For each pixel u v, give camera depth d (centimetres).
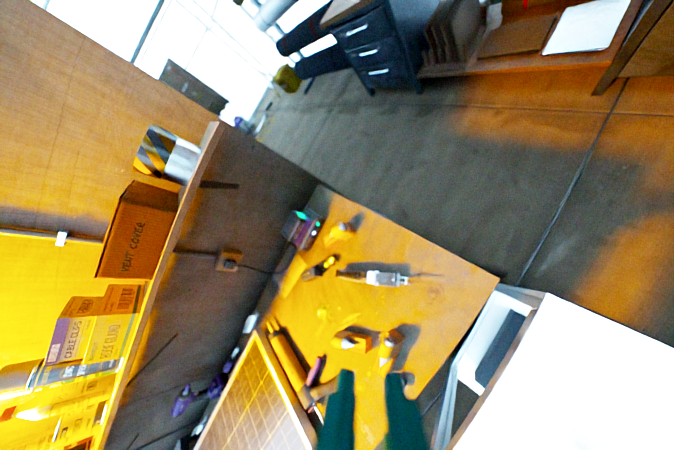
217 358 88.3
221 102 393.0
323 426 7.0
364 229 60.2
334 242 62.0
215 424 73.5
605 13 74.4
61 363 36.2
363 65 160.3
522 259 90.9
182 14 309.9
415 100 163.5
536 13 96.5
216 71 387.1
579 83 91.0
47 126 29.8
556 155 91.5
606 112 82.0
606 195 75.7
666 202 63.6
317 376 55.4
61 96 29.5
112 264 32.6
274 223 78.9
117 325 38.6
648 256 63.6
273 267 89.0
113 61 32.0
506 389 29.7
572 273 77.1
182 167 36.4
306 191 83.2
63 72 28.5
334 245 64.0
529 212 93.9
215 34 350.9
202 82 357.7
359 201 172.9
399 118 169.7
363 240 59.3
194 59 352.7
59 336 32.9
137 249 34.7
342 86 247.4
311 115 276.4
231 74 408.5
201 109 45.7
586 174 81.9
